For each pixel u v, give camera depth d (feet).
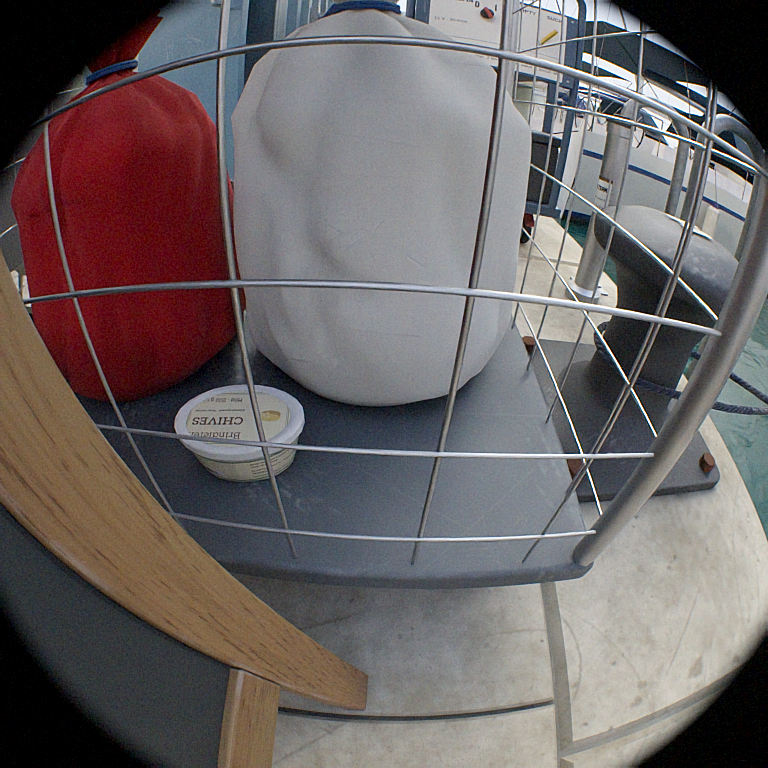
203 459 1.053
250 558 0.951
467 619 1.336
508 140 0.872
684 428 0.613
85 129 0.705
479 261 0.458
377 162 0.795
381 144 0.771
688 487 1.721
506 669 1.172
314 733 0.962
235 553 0.955
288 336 1.162
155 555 0.396
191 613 0.430
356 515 1.078
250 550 0.967
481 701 1.079
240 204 0.987
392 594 1.409
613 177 2.474
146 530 0.391
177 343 1.211
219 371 1.485
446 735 0.978
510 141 0.879
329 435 1.287
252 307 1.215
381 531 1.046
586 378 2.104
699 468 1.801
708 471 1.778
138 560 0.364
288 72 0.704
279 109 0.742
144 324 1.118
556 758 0.859
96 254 0.912
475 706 1.064
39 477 0.250
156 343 1.180
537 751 0.892
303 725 0.982
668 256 1.239
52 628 0.220
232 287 0.477
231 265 0.461
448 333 1.111
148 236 1.006
